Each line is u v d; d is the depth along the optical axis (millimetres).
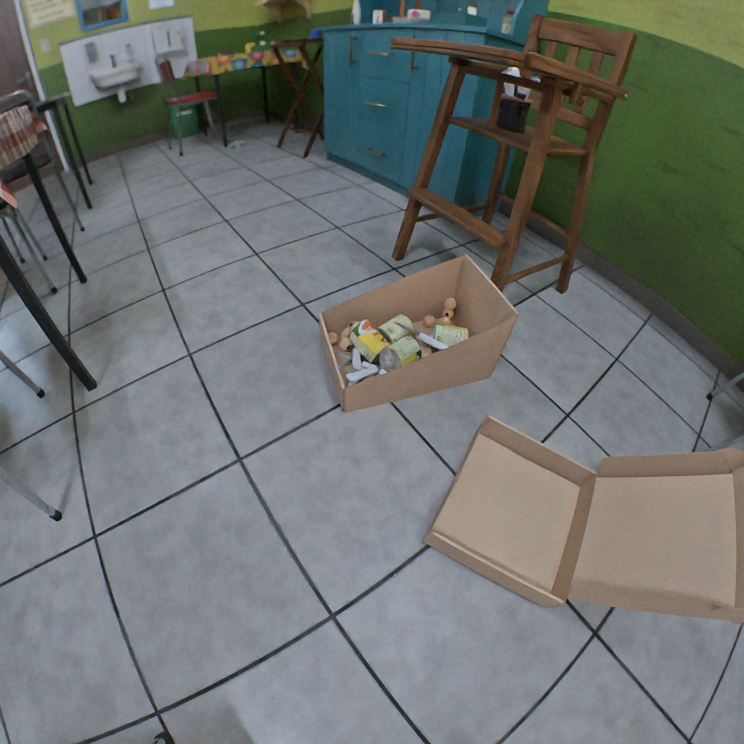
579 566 547
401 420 859
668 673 431
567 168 1281
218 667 493
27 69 1698
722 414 879
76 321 1073
